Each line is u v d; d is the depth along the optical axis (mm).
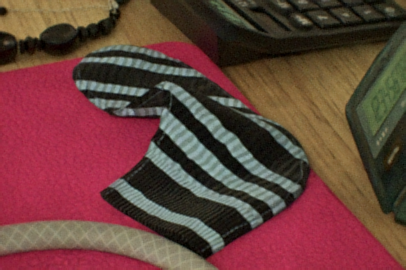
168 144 576
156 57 666
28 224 522
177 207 552
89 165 586
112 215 553
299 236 545
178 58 678
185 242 534
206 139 579
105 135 608
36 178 575
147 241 518
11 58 668
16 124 614
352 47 704
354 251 537
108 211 555
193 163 574
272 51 663
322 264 529
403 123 588
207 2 658
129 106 605
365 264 530
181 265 508
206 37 671
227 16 671
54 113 624
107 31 698
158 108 606
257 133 590
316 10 700
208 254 528
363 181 590
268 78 670
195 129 579
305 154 597
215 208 549
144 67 656
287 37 662
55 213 552
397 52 592
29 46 672
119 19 722
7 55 665
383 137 566
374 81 565
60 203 559
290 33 666
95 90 636
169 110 578
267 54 693
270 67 681
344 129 629
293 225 552
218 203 553
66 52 679
